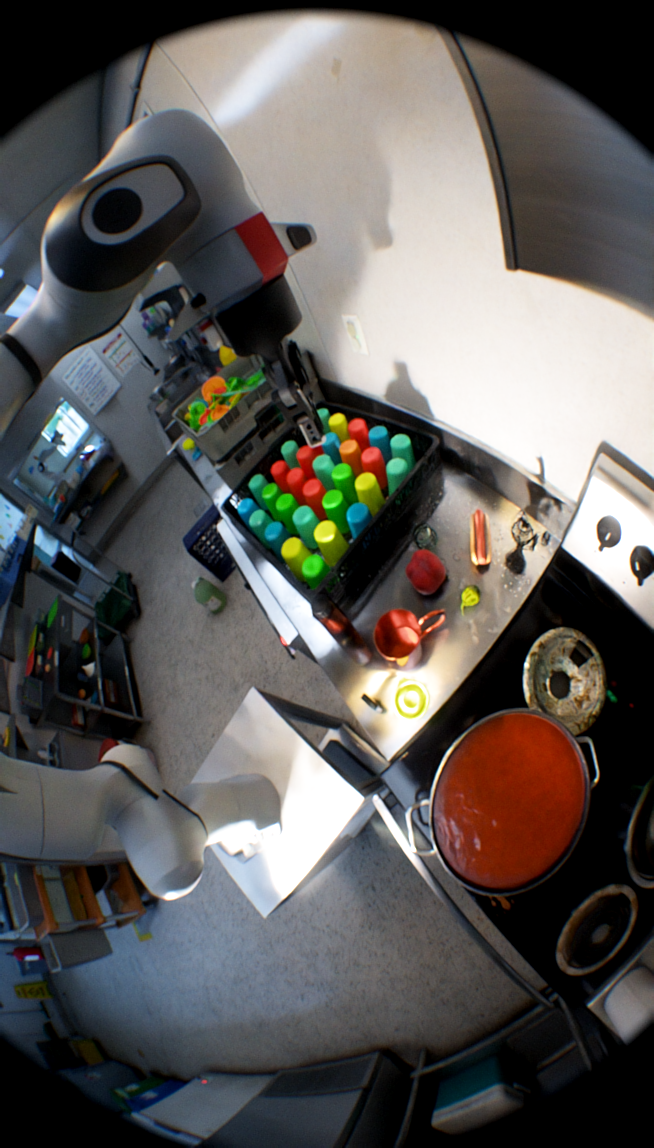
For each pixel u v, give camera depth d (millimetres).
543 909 266
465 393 537
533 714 355
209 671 1940
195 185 92
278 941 1020
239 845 514
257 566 856
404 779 495
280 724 685
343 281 540
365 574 698
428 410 683
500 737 370
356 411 824
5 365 115
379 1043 524
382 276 452
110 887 1260
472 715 494
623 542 310
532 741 345
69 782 237
